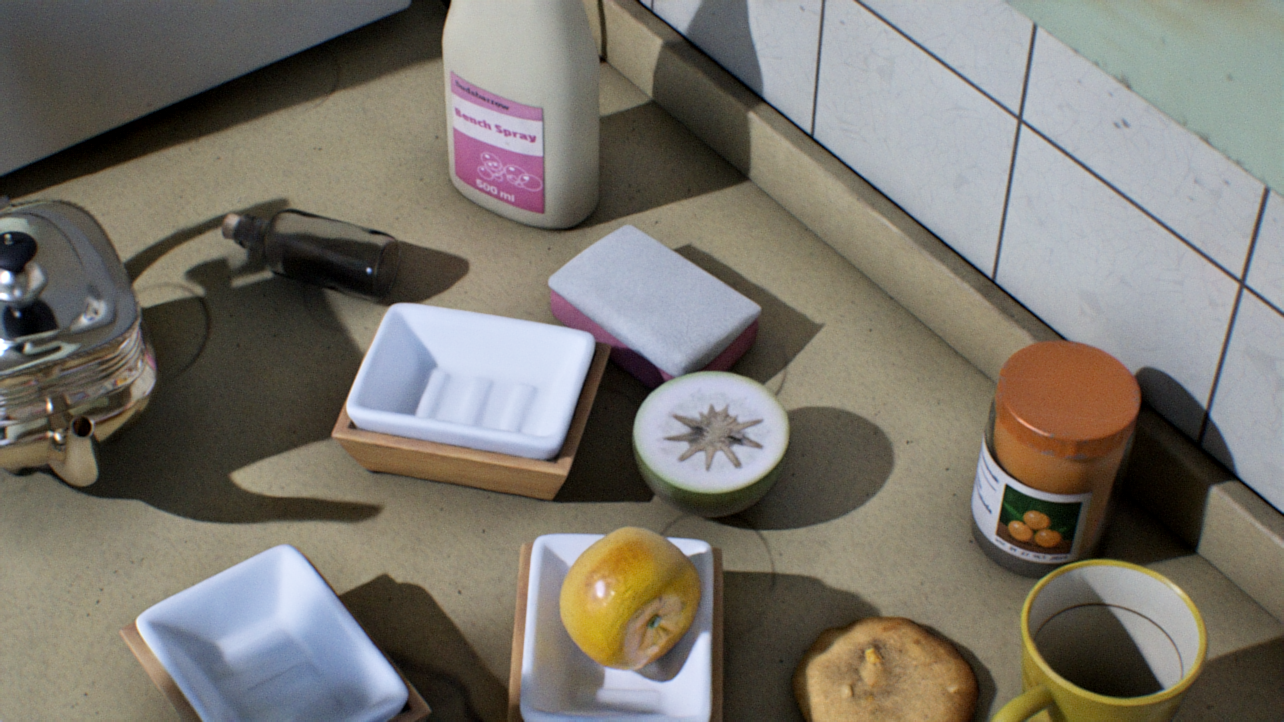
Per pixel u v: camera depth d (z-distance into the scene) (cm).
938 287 127.2
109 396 116.0
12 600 115.4
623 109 143.6
